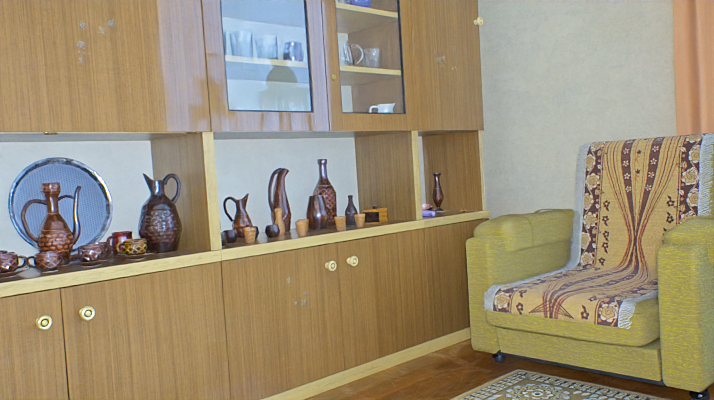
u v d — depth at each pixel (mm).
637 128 2871
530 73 3215
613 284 2191
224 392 1985
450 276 2740
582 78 3029
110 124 1752
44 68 1640
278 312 2126
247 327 2043
